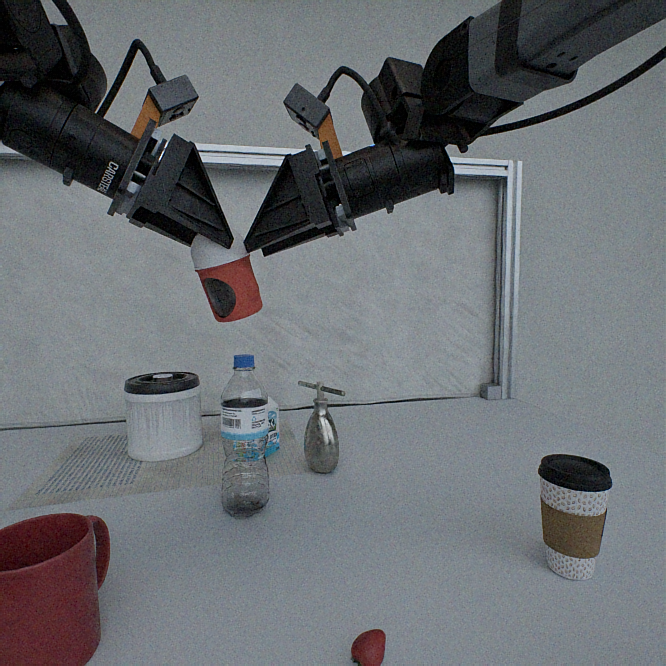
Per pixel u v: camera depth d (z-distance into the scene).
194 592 0.411
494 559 0.455
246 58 1.076
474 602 0.393
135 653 0.343
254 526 0.525
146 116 0.404
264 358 1.037
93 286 0.934
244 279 0.447
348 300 1.057
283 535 0.505
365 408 1.041
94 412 0.957
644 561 0.448
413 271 1.092
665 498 0.580
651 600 0.392
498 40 0.291
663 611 0.379
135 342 0.969
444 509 0.559
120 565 0.454
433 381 1.129
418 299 1.103
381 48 1.142
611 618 0.372
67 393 0.940
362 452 0.759
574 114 1.278
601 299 1.359
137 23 1.019
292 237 0.483
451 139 0.396
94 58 0.419
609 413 1.407
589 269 1.340
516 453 0.745
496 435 0.837
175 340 0.980
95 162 0.372
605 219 1.334
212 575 0.436
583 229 1.321
